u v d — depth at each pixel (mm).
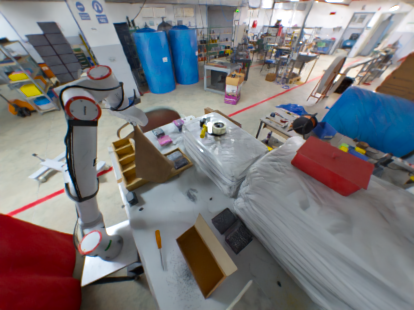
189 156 1171
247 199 607
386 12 6830
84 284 730
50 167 2075
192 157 1136
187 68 4640
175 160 1133
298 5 8654
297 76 5262
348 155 447
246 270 638
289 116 2056
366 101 2083
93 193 529
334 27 8391
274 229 528
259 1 6902
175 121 1404
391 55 4778
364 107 2081
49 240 1164
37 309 843
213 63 4106
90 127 398
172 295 580
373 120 2014
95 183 521
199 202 882
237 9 9637
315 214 384
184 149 1233
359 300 350
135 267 1119
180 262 662
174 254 685
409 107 1831
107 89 422
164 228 772
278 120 1978
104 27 3021
